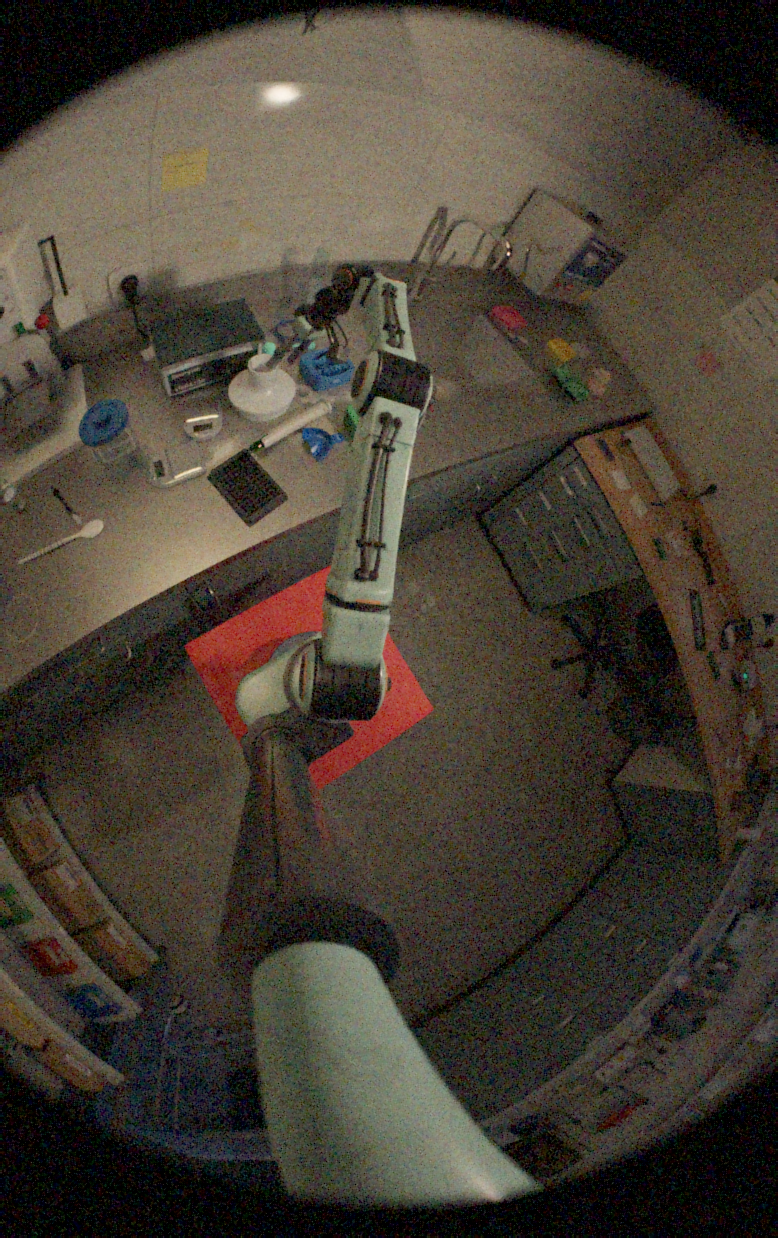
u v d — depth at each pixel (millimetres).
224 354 533
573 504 1233
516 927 1438
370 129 281
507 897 1464
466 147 363
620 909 1244
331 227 543
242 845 116
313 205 459
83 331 433
